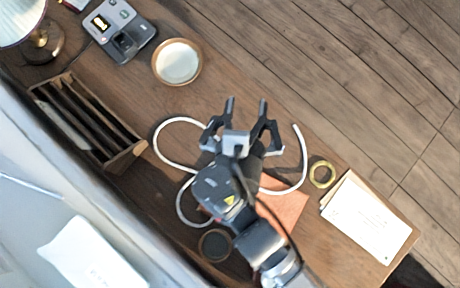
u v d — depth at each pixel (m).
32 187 0.851
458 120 2.011
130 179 1.180
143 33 1.204
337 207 1.166
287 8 2.075
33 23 0.967
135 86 1.210
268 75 2.036
